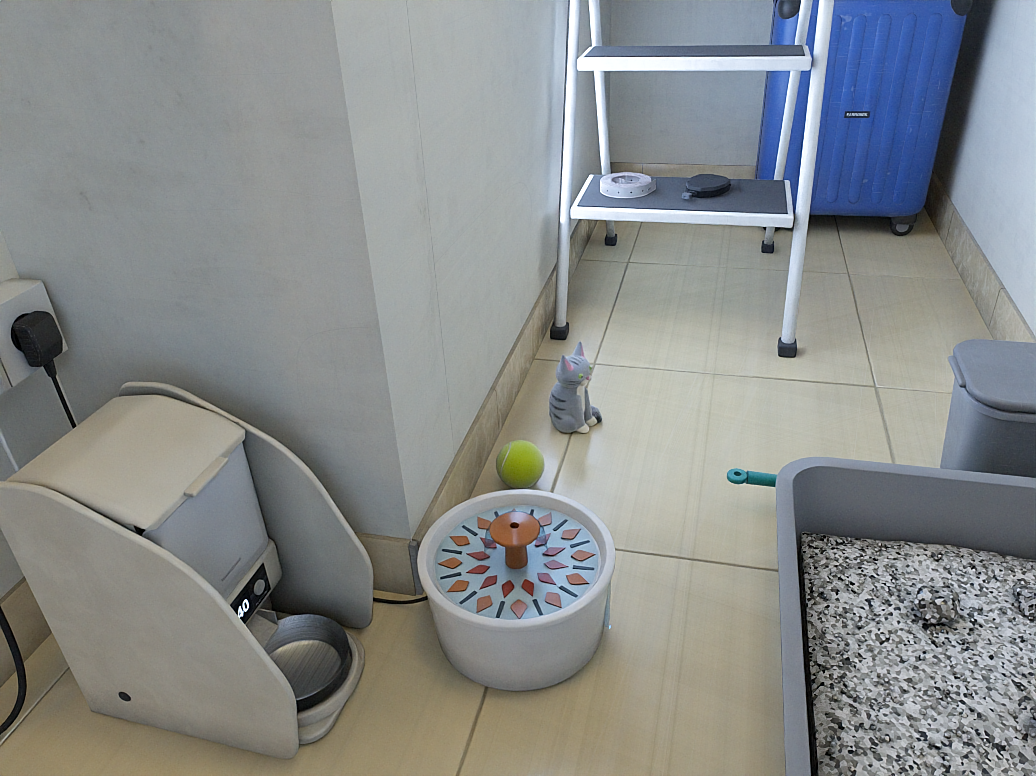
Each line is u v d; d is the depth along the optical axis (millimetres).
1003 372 949
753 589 933
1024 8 1427
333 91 662
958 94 1799
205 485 709
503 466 1077
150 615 701
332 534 831
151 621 706
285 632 868
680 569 965
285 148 698
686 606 915
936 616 807
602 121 1576
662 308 1565
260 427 877
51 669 877
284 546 861
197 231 765
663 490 1093
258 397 855
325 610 899
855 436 1180
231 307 802
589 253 1819
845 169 1750
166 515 678
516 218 1244
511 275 1246
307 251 747
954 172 1774
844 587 858
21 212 803
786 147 1545
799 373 1337
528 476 1073
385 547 915
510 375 1259
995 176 1500
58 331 818
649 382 1334
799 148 1745
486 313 1128
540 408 1281
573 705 810
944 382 1294
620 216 1384
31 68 717
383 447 850
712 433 1202
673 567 968
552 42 1377
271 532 855
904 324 1467
